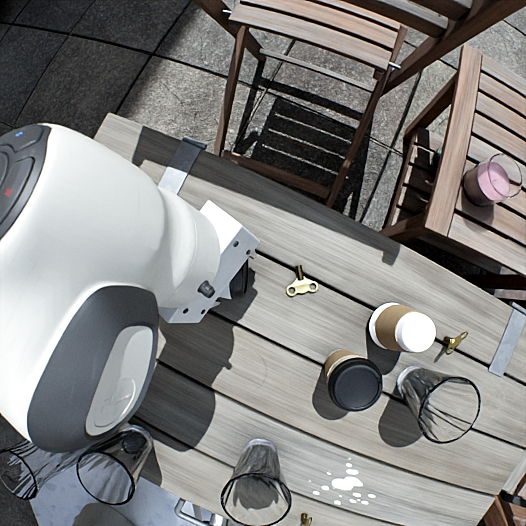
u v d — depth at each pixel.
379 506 0.432
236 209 0.466
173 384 0.460
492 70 0.552
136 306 0.163
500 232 0.542
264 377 0.453
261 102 1.026
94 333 0.139
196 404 0.457
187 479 0.452
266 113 1.023
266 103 1.025
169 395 0.459
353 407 0.342
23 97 1.088
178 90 1.045
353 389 0.343
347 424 0.443
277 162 1.014
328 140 1.008
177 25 1.060
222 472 0.449
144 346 0.173
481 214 0.542
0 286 0.109
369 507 0.433
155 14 1.069
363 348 0.447
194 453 0.453
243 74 1.035
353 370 0.344
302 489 0.441
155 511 0.583
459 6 0.225
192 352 0.460
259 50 0.928
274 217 0.463
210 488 0.449
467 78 0.554
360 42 0.547
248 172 0.468
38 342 0.126
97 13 1.088
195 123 1.035
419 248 0.977
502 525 0.388
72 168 0.119
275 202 0.463
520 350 0.431
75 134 0.132
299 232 0.460
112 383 0.152
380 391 0.338
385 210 0.988
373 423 0.441
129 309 0.157
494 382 0.431
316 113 1.019
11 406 0.126
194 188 0.471
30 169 0.106
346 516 0.434
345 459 0.440
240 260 0.341
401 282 0.448
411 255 0.449
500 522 0.397
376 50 0.544
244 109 1.028
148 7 1.073
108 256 0.145
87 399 0.135
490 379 0.432
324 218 0.459
